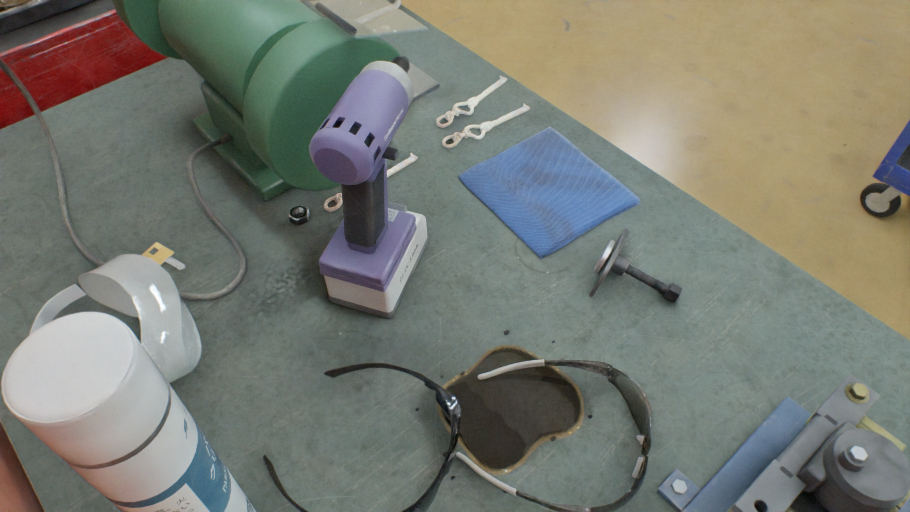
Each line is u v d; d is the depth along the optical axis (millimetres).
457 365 695
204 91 843
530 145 896
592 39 2429
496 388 676
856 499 490
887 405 665
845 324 724
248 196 846
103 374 335
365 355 703
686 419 657
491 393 673
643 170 871
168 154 894
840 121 2144
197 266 777
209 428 653
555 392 673
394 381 684
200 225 816
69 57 994
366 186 627
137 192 851
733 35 2441
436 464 630
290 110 652
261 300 747
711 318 729
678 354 702
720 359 698
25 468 629
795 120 2148
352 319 731
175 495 417
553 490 614
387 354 703
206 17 734
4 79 953
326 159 574
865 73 2298
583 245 794
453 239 800
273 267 775
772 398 670
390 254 686
